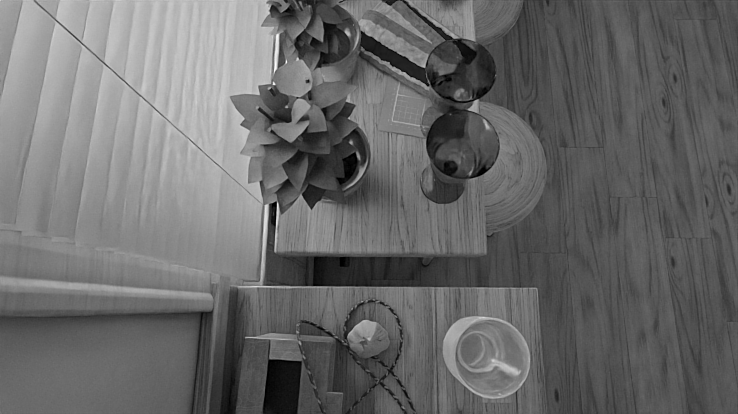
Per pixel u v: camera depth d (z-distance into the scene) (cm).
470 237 71.6
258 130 50.2
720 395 151.0
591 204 166.9
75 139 27.2
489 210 102.3
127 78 33.1
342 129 53.4
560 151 171.9
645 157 171.2
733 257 162.0
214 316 60.9
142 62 33.8
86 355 36.8
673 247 162.9
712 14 185.9
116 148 31.7
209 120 47.0
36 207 23.9
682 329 156.1
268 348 57.8
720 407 150.1
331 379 64.5
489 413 66.8
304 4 67.3
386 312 70.3
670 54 181.6
